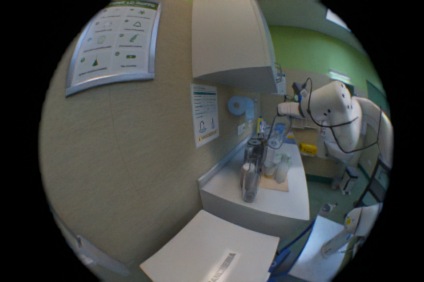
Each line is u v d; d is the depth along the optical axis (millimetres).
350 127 95
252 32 233
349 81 605
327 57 725
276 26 962
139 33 162
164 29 228
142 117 290
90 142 156
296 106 246
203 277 182
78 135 119
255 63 286
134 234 261
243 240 329
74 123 101
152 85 290
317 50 787
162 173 388
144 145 312
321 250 163
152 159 345
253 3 145
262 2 439
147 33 184
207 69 381
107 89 169
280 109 270
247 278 165
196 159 556
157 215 371
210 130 616
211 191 577
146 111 297
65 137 77
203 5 225
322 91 134
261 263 214
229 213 557
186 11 242
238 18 219
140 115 282
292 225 358
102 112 175
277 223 403
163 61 292
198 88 474
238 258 255
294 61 1170
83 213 101
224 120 744
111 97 188
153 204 356
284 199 457
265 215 422
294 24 698
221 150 774
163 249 278
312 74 1083
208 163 658
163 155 384
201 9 244
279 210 403
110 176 214
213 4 207
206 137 594
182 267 215
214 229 393
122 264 136
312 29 555
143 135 304
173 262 230
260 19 187
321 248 174
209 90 545
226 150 845
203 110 535
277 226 408
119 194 237
